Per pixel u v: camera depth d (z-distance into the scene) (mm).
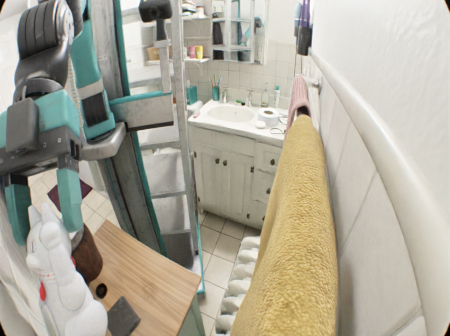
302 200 114
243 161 1317
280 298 76
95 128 610
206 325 1080
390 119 110
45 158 119
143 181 950
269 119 1229
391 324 64
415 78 74
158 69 894
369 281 105
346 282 145
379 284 91
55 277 110
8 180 96
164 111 751
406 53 82
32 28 104
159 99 724
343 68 255
